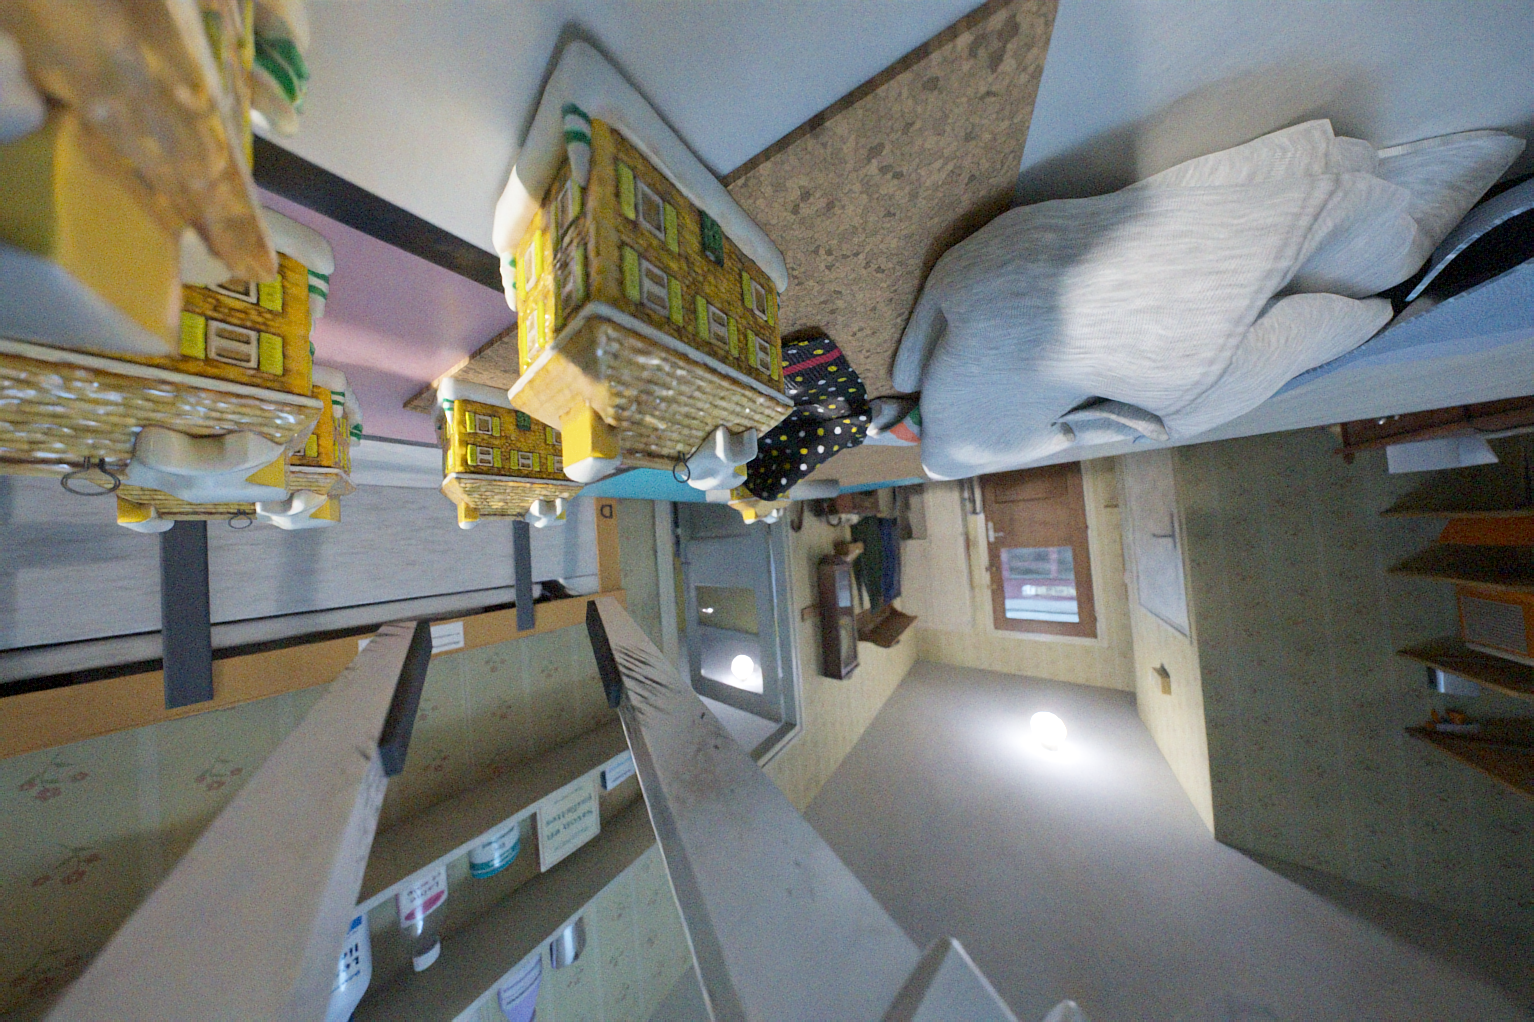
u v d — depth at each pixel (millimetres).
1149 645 2223
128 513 118
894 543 3252
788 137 73
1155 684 2024
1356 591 1319
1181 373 76
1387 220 73
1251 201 66
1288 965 1104
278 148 68
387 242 90
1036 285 84
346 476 156
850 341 153
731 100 67
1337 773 1351
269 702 597
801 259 104
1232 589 1517
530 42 57
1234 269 66
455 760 791
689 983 1195
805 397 206
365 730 51
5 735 251
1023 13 55
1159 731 2163
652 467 87
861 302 127
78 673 300
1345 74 68
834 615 2187
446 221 86
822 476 522
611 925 1040
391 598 433
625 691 70
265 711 593
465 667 821
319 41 54
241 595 345
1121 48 62
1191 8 58
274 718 600
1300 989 1045
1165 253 71
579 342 59
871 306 129
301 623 375
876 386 204
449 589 479
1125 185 90
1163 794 1836
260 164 70
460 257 97
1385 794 1284
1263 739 1468
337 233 87
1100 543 3037
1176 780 1922
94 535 289
